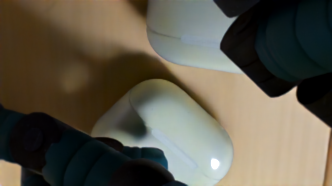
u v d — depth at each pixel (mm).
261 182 308
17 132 219
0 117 224
